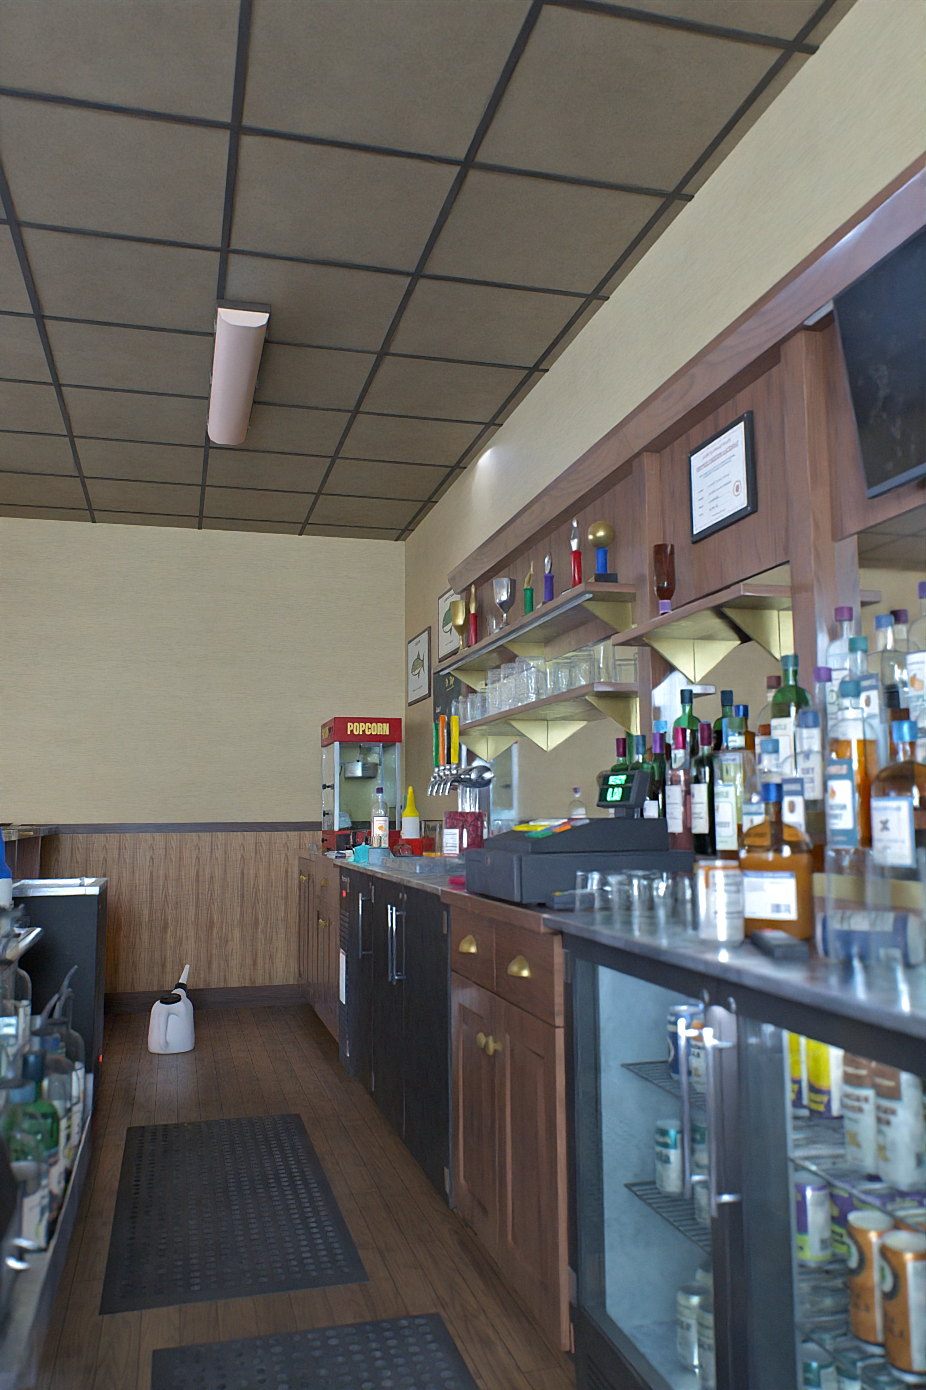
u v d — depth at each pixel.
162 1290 2.489
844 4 2.305
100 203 3.031
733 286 2.790
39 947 3.867
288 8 2.304
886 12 2.200
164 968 6.138
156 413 4.614
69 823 6.093
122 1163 3.426
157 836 6.210
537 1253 2.148
